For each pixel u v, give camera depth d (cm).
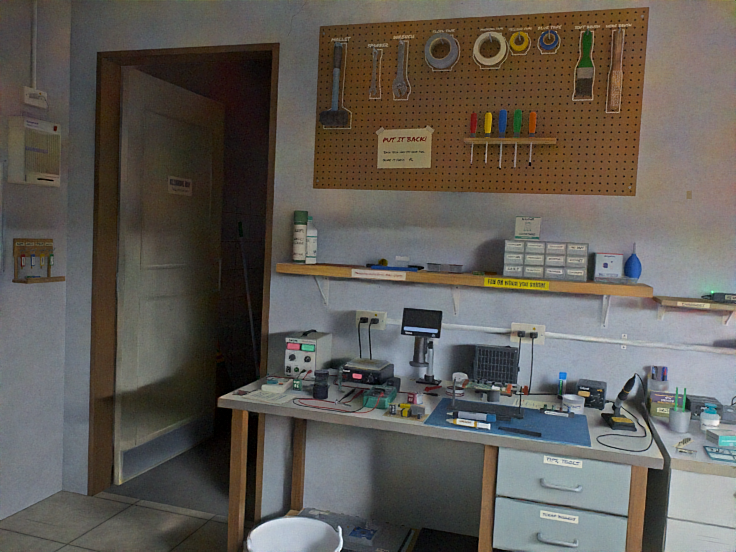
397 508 248.3
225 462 343.6
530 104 224.6
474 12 231.0
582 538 170.2
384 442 248.7
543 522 173.1
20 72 260.4
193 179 345.0
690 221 212.6
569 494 170.7
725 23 206.9
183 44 268.0
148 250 313.0
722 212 209.6
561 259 210.6
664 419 198.8
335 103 241.9
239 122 438.0
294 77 253.4
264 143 476.6
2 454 263.9
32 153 267.7
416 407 188.6
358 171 245.0
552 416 194.9
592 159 219.2
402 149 239.2
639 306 218.6
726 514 160.6
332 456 255.7
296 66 252.9
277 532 215.7
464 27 230.4
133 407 310.0
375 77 237.7
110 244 293.1
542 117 223.6
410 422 182.3
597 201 221.2
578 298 224.5
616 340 219.3
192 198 345.3
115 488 302.8
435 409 196.6
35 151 260.1
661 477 175.6
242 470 203.5
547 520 172.8
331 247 251.8
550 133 223.0
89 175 285.4
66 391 294.7
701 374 213.6
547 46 218.2
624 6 215.8
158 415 329.3
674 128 212.8
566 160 221.8
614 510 167.4
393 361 246.1
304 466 256.2
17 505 273.2
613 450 165.7
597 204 221.2
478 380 198.8
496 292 233.0
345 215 249.5
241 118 440.3
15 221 262.7
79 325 290.8
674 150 213.1
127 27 275.9
